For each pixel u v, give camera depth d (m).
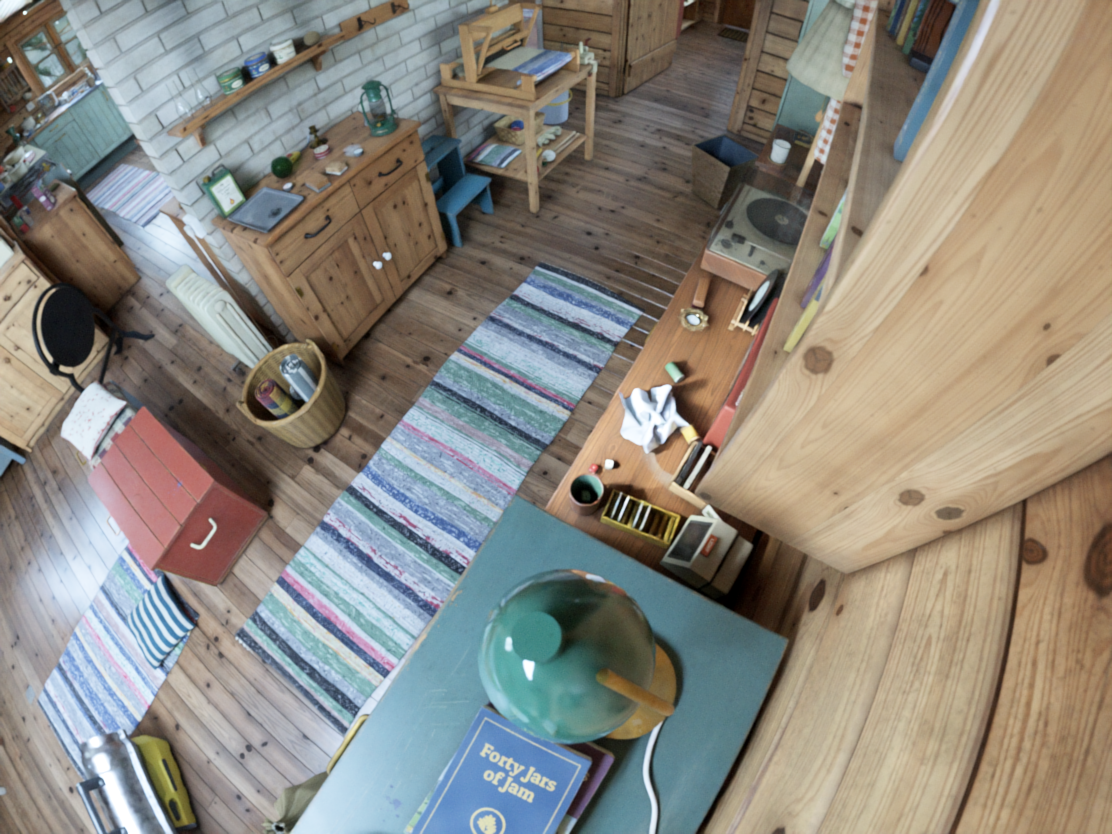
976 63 0.105
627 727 0.458
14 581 1.560
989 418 0.219
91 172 3.407
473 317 2.188
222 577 1.611
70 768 1.175
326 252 1.642
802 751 0.360
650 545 0.942
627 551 0.939
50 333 1.545
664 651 0.508
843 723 0.328
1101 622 0.137
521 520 0.589
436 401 1.973
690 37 4.081
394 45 1.735
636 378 1.130
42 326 1.494
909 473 0.299
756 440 0.381
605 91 3.244
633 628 0.311
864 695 0.325
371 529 1.719
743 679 0.486
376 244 1.864
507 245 2.418
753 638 0.508
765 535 0.922
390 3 1.556
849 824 0.238
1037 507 0.226
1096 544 0.162
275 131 1.506
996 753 0.162
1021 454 0.219
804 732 0.378
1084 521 0.178
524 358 2.061
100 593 1.565
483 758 0.417
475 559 0.567
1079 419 0.174
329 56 1.505
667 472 1.016
